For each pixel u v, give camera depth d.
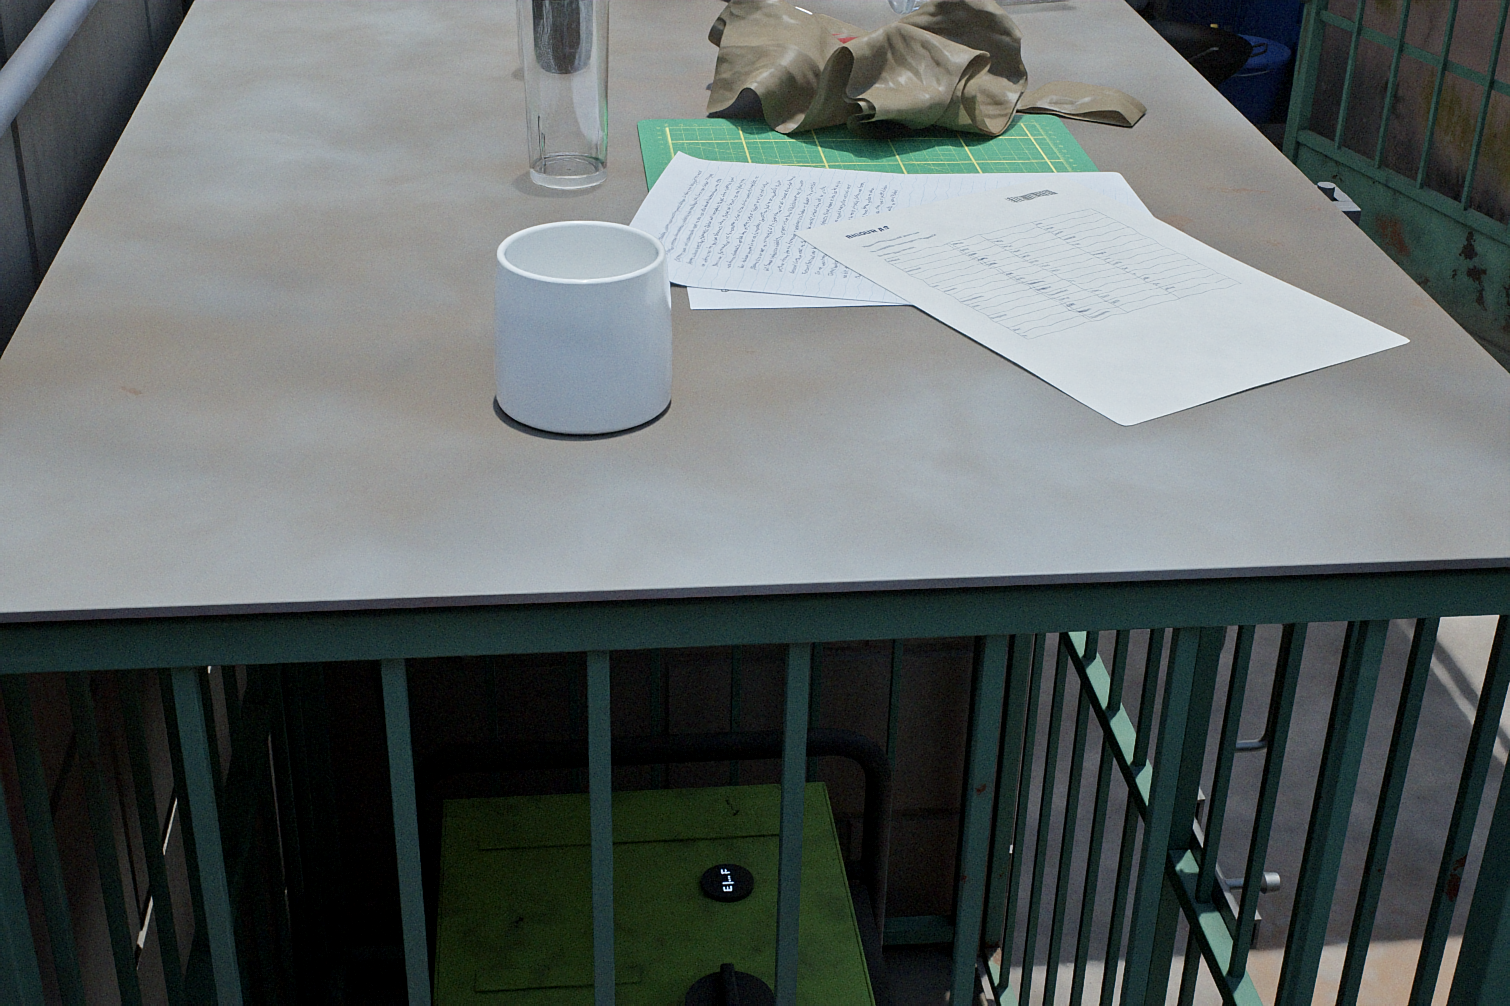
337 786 2.289
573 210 1.244
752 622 0.876
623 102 1.441
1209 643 1.557
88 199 1.242
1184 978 1.634
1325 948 2.555
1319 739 2.963
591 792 0.919
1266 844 1.457
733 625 0.875
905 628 0.886
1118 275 1.160
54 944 1.059
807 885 1.813
